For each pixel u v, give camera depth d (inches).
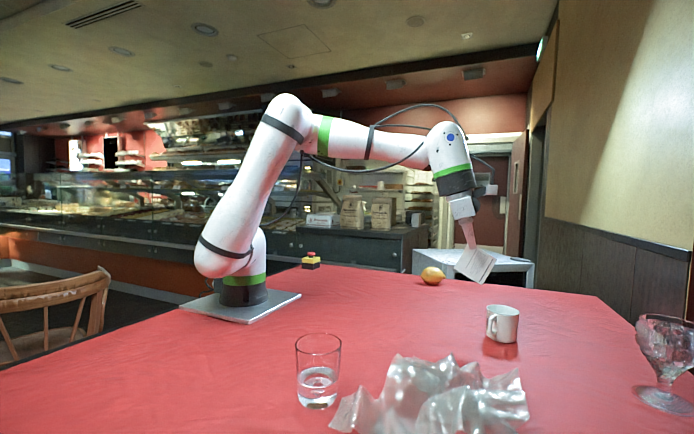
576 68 76.32
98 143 339.13
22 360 25.73
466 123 189.51
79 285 51.64
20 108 257.34
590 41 66.46
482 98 185.22
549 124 106.52
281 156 30.76
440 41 132.22
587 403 21.82
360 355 27.71
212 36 132.32
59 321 108.13
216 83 188.51
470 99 187.88
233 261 31.46
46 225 155.14
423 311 39.09
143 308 122.34
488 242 238.05
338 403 21.15
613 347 30.51
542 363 27.12
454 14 112.86
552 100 101.09
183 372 24.37
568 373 25.62
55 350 27.48
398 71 155.11
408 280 54.00
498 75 153.71
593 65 63.63
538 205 147.68
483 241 239.43
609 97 54.13
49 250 164.47
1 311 44.75
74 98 226.02
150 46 143.24
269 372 24.67
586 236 61.65
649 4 41.86
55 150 374.24
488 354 28.48
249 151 30.57
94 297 55.57
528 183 149.57
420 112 200.11
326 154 38.09
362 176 218.32
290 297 41.66
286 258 91.09
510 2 105.30
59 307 121.18
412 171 204.09
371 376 24.47
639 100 43.18
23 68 172.81
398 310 39.23
